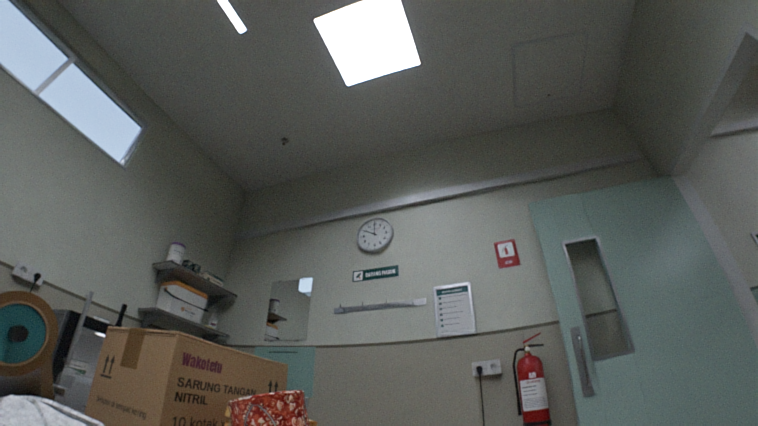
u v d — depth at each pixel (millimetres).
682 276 1325
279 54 1970
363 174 2806
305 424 274
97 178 1671
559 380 1448
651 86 1621
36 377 275
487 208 2191
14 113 1155
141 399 305
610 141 2093
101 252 1632
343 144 2734
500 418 1456
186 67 1978
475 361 1677
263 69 2063
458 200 2314
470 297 1886
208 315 2441
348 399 1795
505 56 1966
